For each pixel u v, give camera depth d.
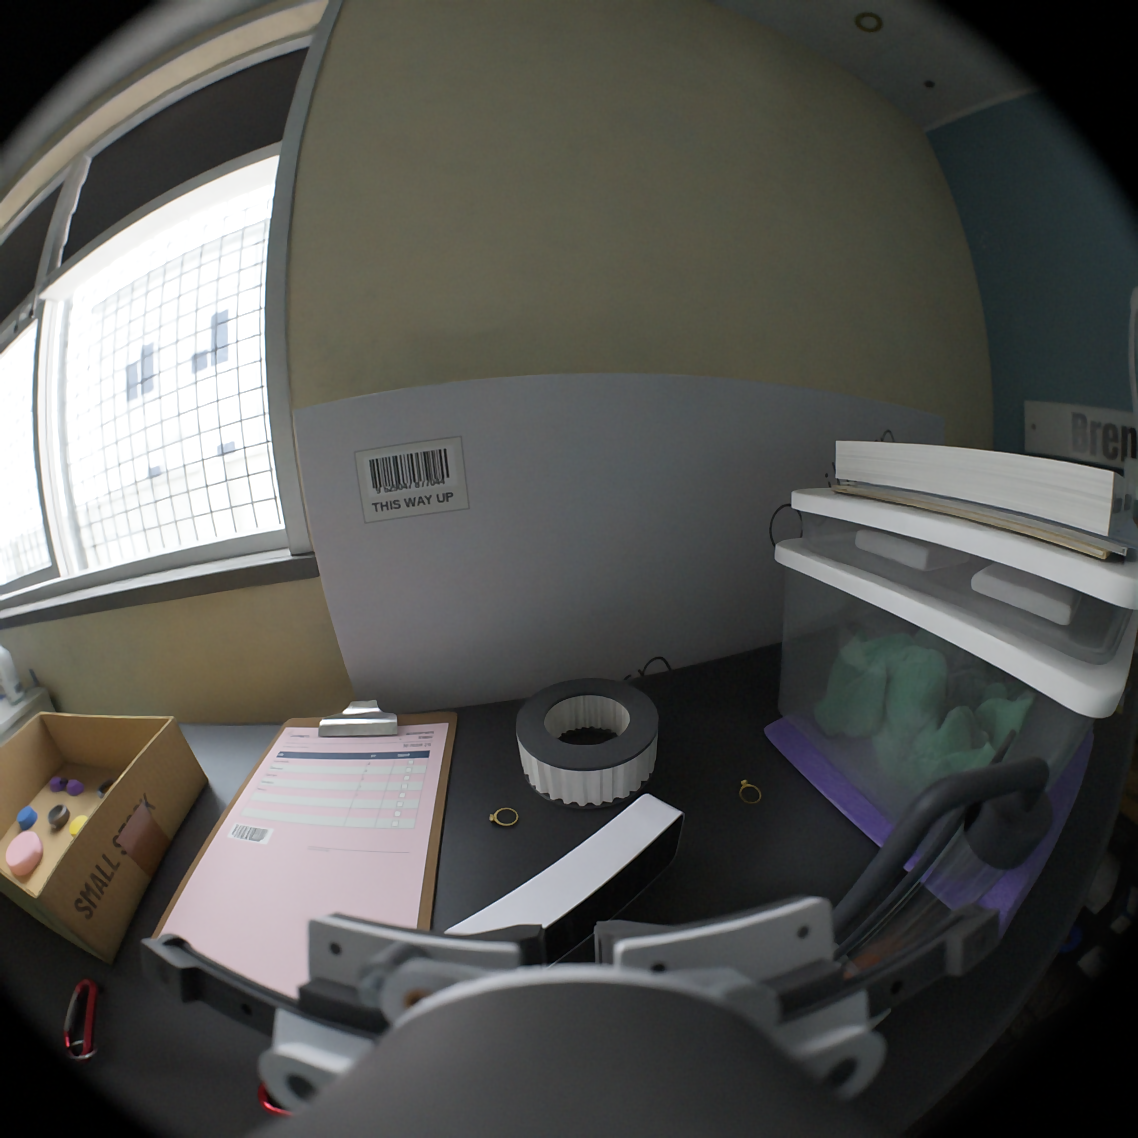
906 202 0.449
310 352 0.415
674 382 0.421
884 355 0.556
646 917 0.183
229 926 0.144
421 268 0.410
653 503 0.458
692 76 0.328
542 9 0.232
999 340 0.557
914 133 0.357
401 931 0.053
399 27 0.213
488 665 0.478
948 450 0.148
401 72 0.271
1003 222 0.320
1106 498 0.052
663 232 0.441
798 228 0.459
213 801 0.260
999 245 0.386
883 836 0.179
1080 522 0.069
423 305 0.427
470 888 0.214
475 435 0.401
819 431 0.473
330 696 0.552
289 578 0.464
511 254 0.424
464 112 0.329
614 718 0.360
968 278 0.534
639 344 0.489
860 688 0.249
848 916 0.065
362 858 0.229
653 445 0.438
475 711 0.424
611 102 0.349
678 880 0.206
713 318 0.492
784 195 0.435
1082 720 0.142
